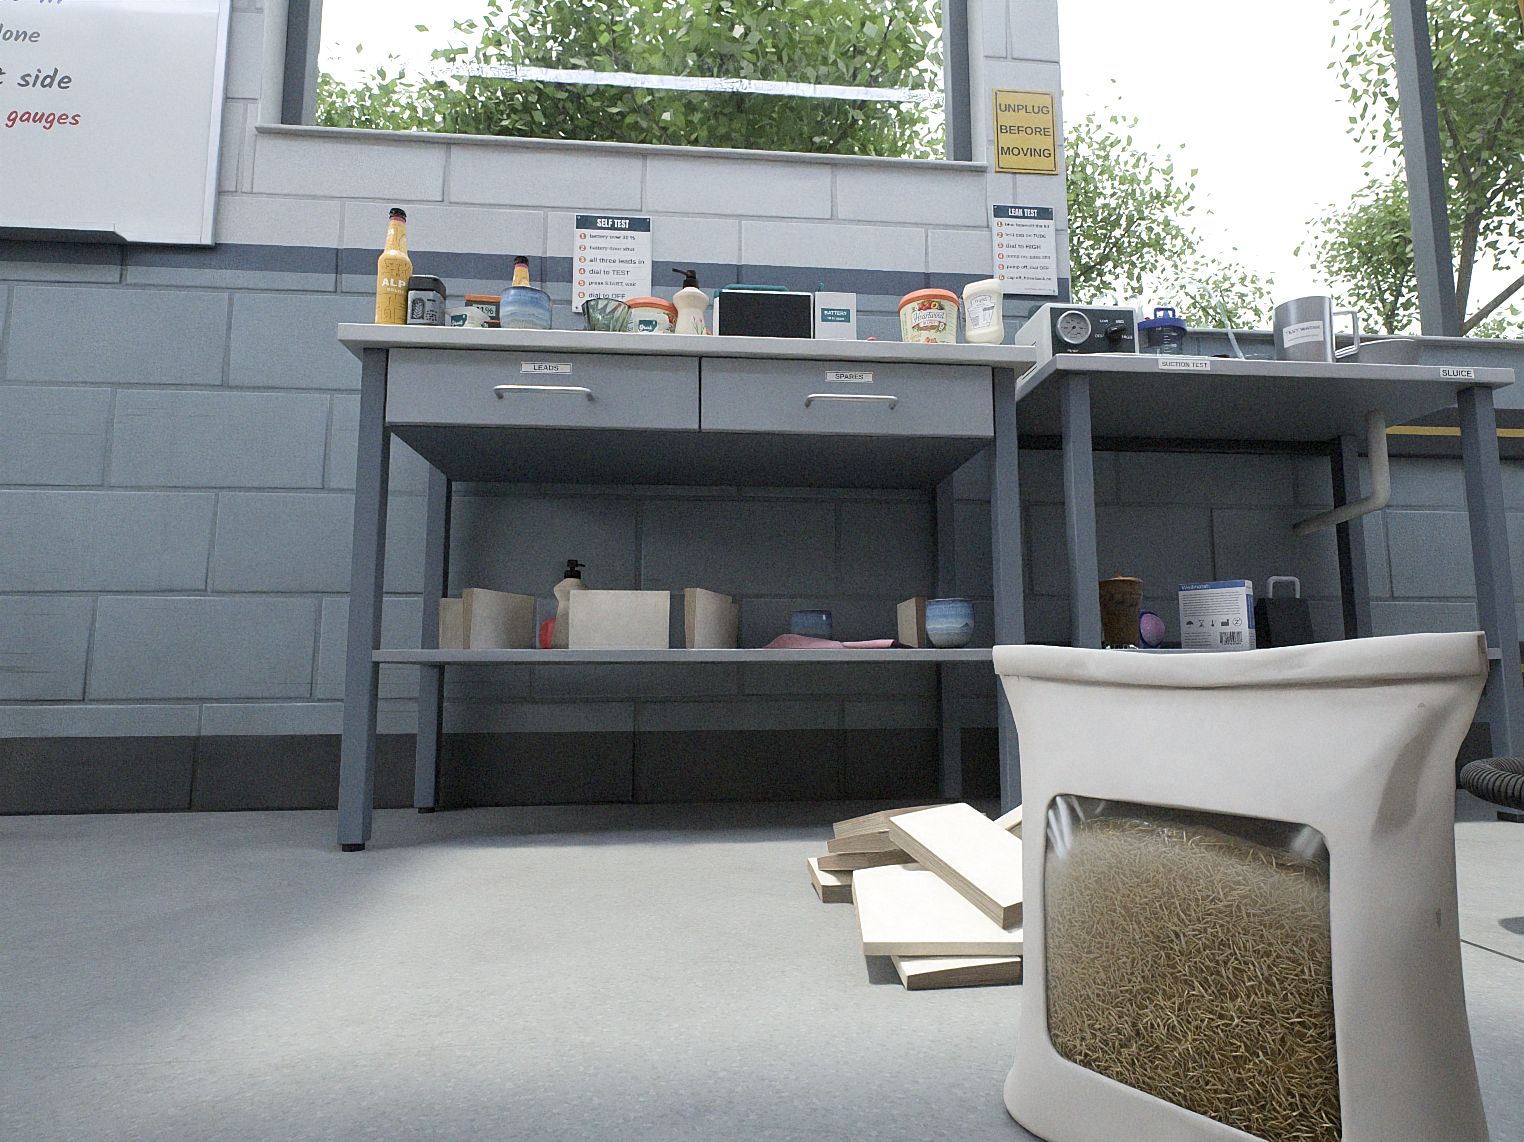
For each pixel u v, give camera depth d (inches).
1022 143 82.36
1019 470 75.00
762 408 58.08
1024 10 84.23
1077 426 61.54
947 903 31.95
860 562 76.23
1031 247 81.09
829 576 75.82
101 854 52.53
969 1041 25.25
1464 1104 14.78
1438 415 82.30
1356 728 16.31
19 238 72.16
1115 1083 18.06
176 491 71.47
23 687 68.49
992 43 83.47
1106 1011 18.45
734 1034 25.82
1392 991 14.93
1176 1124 17.02
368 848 54.02
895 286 79.61
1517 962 31.91
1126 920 18.42
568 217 77.36
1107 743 19.81
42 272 72.38
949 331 61.37
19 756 67.87
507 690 72.02
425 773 67.92
